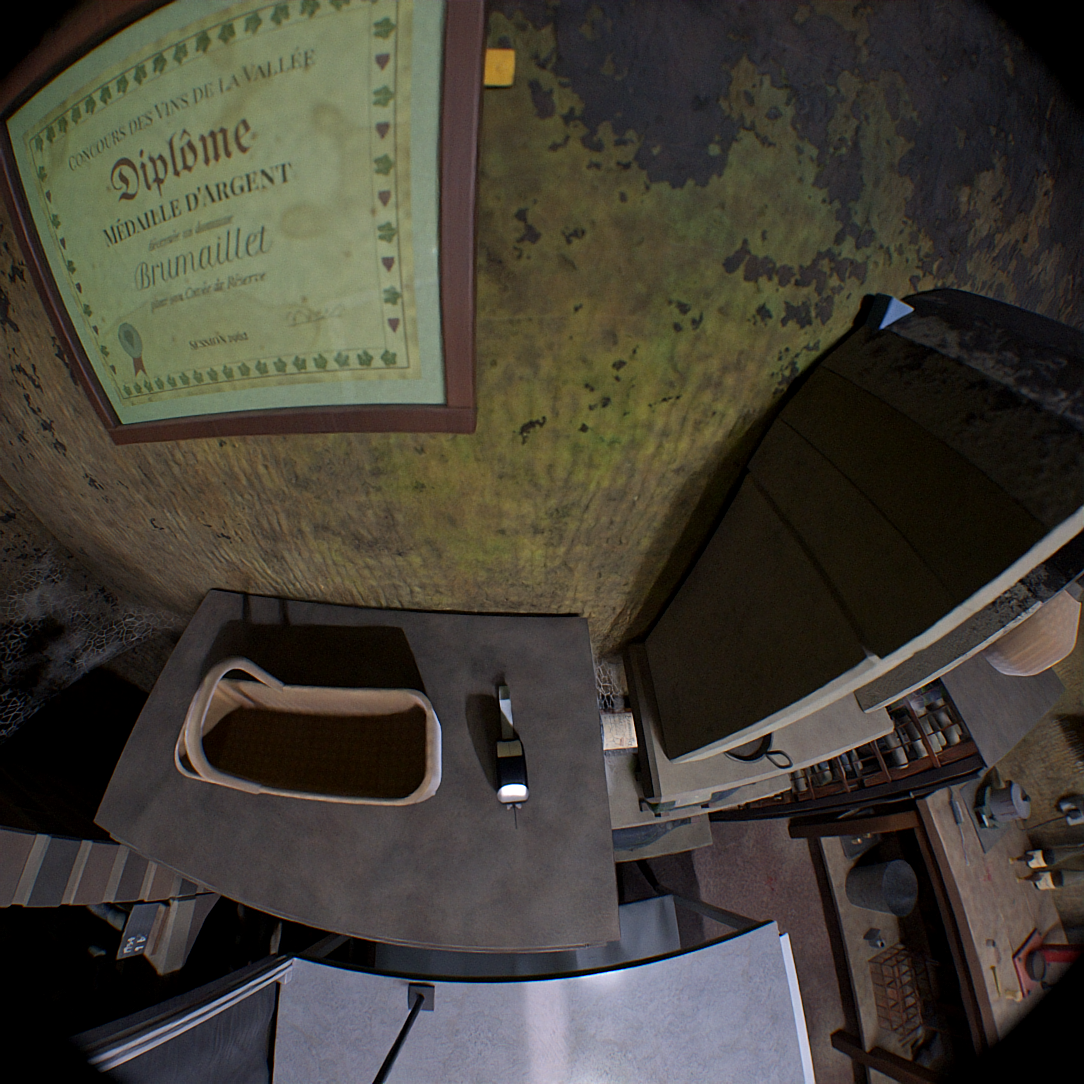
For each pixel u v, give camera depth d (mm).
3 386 148
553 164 139
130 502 305
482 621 455
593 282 191
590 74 99
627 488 318
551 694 383
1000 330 94
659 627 472
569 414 262
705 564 360
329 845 230
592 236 170
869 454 165
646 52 87
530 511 336
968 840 406
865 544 161
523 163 138
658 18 70
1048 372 67
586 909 210
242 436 258
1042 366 70
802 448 220
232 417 223
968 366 108
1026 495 74
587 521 348
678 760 367
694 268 180
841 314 186
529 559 390
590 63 94
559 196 153
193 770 205
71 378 176
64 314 126
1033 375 74
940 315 132
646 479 310
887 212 123
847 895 711
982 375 100
